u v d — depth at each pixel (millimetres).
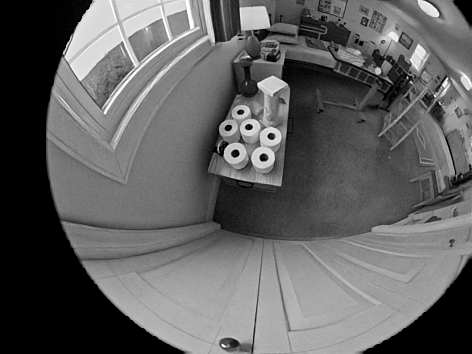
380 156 1232
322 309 81
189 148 587
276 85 532
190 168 607
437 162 1199
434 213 366
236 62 872
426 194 844
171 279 98
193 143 622
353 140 1320
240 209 937
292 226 887
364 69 800
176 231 376
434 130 1802
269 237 834
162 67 327
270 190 939
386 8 905
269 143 623
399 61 1864
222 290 148
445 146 1545
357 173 1125
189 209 575
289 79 1792
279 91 533
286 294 172
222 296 122
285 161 1166
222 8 313
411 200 903
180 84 425
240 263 355
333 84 1838
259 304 117
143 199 257
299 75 1873
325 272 290
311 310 86
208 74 628
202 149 729
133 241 111
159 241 218
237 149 599
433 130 1782
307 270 326
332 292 147
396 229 514
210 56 582
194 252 321
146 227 230
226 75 869
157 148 355
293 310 96
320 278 248
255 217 913
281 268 355
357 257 357
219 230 769
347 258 386
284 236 842
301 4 1784
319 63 1306
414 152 1294
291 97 1585
